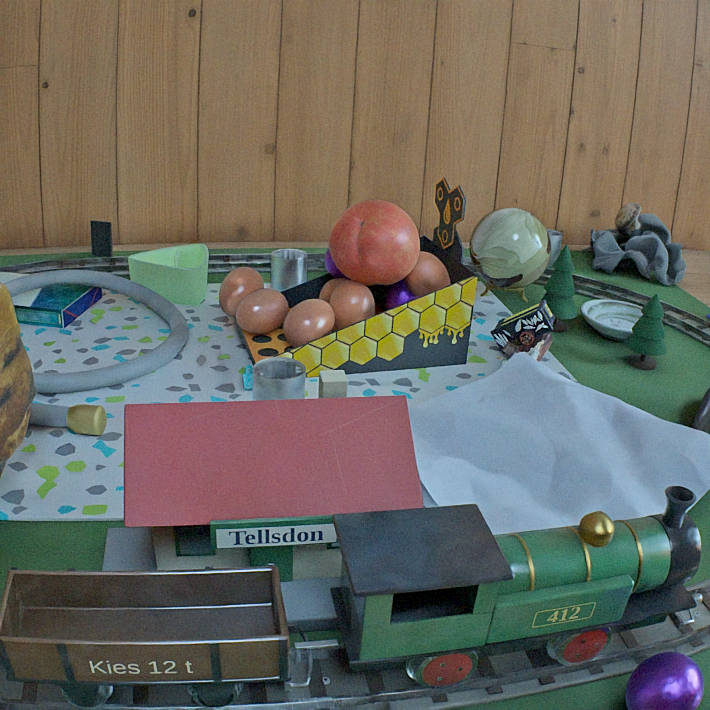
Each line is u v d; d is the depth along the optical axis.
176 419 0.385
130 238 1.049
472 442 0.571
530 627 0.332
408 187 1.091
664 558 0.345
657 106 1.099
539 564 0.334
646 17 1.032
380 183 1.082
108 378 0.632
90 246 1.033
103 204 1.020
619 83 1.073
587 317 0.806
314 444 0.390
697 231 1.208
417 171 1.083
